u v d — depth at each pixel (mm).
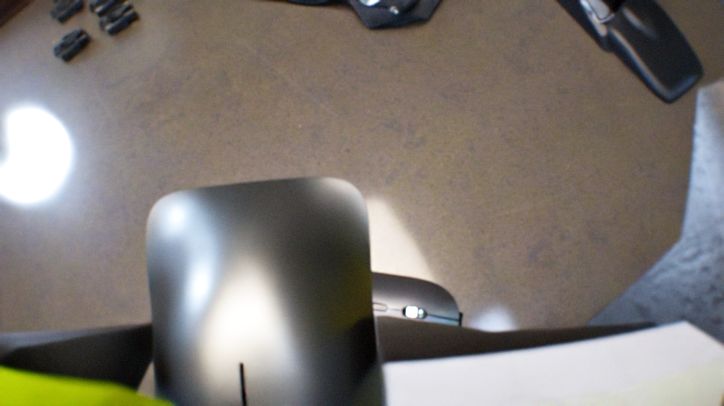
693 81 396
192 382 86
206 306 90
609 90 403
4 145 409
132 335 96
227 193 109
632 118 392
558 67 412
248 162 387
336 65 418
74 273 359
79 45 435
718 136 55
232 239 98
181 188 382
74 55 443
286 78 415
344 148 388
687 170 373
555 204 366
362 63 417
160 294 102
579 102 398
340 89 409
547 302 340
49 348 65
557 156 380
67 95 424
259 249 97
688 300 55
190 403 85
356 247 109
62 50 425
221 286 92
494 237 359
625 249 351
